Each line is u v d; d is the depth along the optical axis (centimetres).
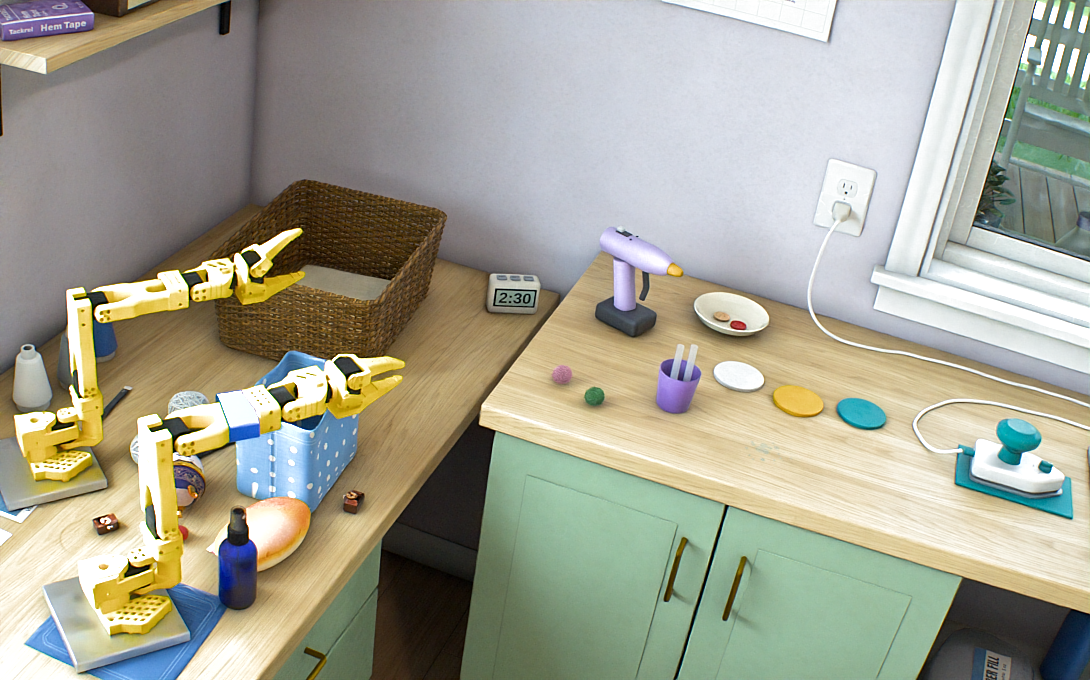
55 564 143.3
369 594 172.5
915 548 155.7
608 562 175.6
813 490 162.5
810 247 204.7
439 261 229.8
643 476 165.6
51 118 172.0
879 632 164.7
